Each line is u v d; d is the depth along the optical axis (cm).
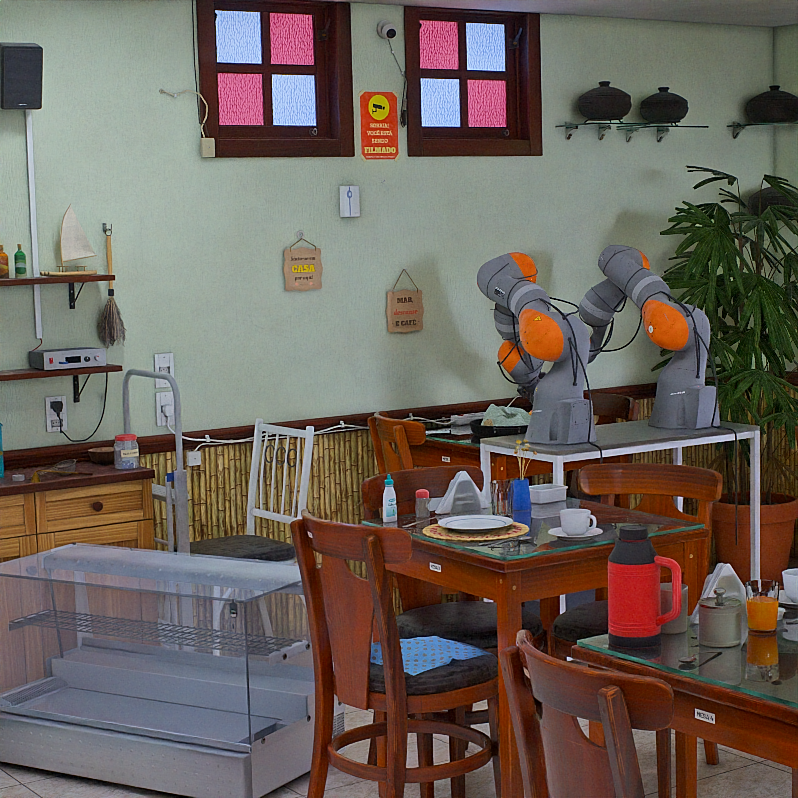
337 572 419.2
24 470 573.9
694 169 745.9
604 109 686.7
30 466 580.6
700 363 615.2
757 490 616.2
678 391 612.8
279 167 628.2
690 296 750.3
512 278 607.4
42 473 565.8
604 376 725.5
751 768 490.9
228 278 619.7
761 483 687.9
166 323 607.0
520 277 613.3
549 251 703.3
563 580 425.7
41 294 579.5
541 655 286.0
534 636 472.1
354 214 643.6
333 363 648.0
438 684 419.2
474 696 424.9
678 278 698.4
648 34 724.9
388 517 463.7
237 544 599.5
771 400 673.7
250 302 625.7
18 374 558.6
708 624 322.6
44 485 546.4
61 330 584.6
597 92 688.3
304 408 642.3
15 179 571.0
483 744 443.2
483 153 678.4
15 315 574.8
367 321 655.3
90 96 583.9
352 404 654.3
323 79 643.1
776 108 739.8
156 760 478.5
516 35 691.2
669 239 740.6
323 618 436.4
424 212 666.4
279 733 479.0
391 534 406.8
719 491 478.5
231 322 621.8
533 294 595.9
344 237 646.5
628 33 718.5
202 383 617.0
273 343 632.5
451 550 430.3
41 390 582.2
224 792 467.5
